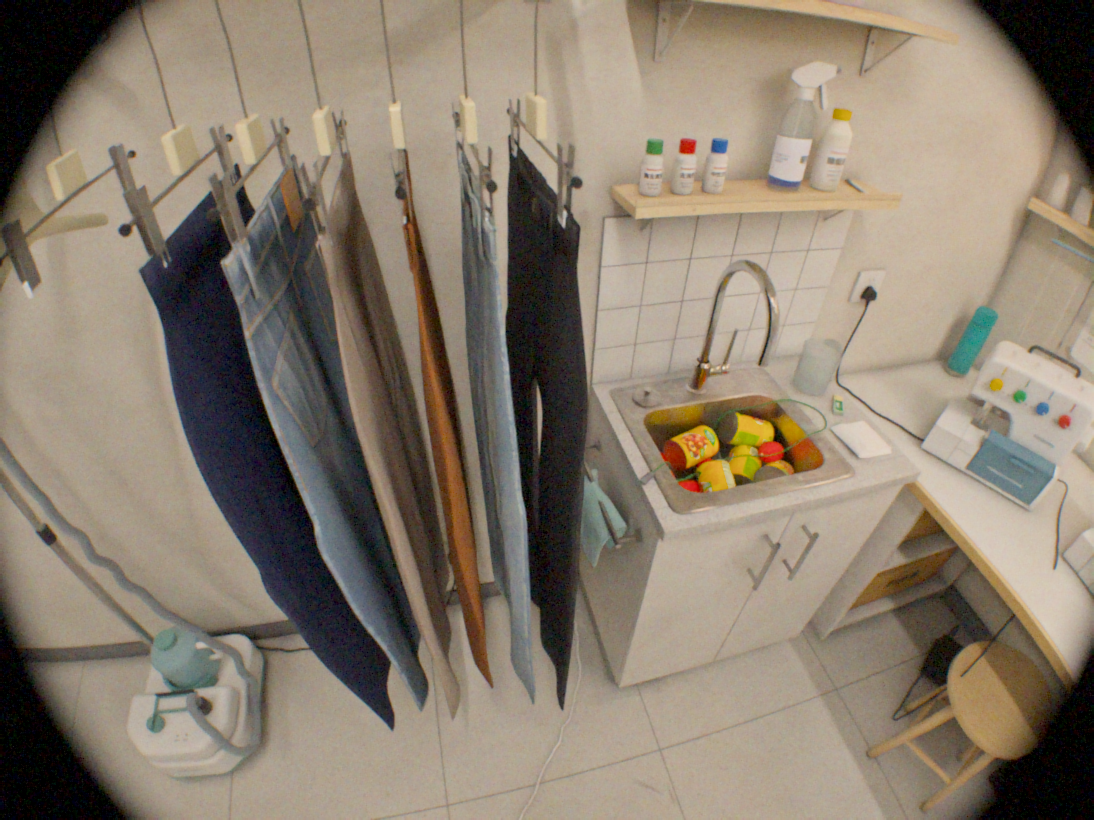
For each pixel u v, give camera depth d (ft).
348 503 2.329
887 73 2.954
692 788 4.223
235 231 1.432
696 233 3.387
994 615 4.905
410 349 3.451
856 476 3.300
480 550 5.105
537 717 4.704
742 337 4.091
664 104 2.822
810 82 2.664
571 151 1.512
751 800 4.127
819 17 2.658
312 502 1.756
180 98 2.205
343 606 2.668
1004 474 3.500
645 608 3.659
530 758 4.423
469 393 3.812
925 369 4.840
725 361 3.853
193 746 3.683
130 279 2.673
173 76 2.133
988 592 4.976
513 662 3.450
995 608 4.891
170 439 3.409
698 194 2.955
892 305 4.317
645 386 3.993
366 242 2.401
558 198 1.620
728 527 3.097
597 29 2.494
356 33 2.253
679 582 3.527
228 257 1.314
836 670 5.010
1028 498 3.413
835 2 2.348
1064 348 3.927
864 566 4.505
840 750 4.408
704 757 4.422
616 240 3.281
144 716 3.800
